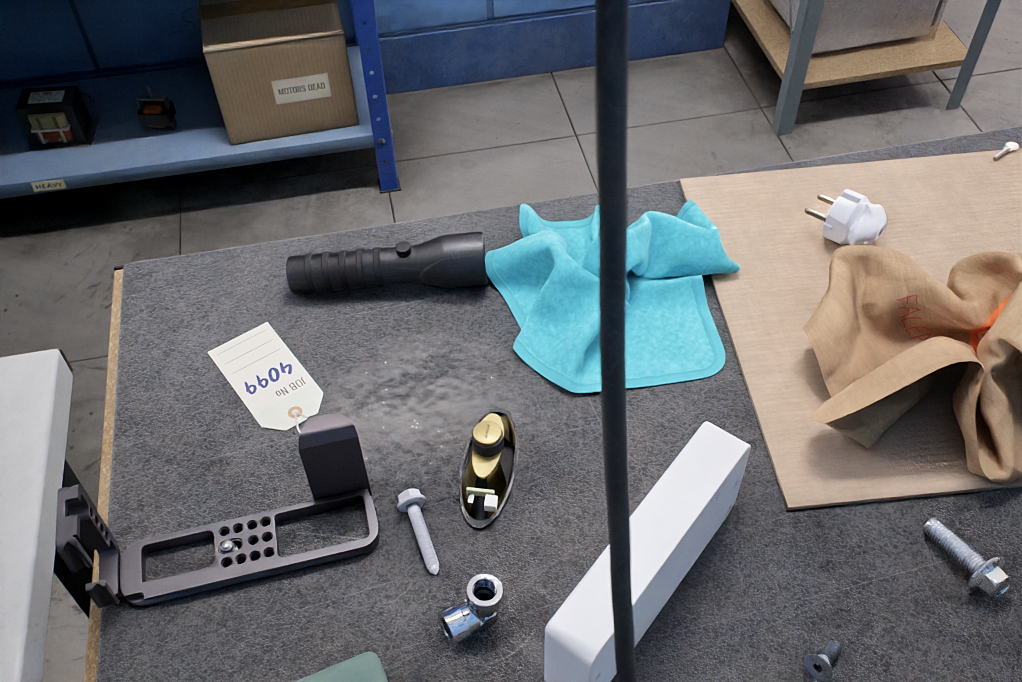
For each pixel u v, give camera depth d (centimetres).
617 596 28.3
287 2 181.6
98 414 165.4
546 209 77.5
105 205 198.4
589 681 48.8
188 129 190.9
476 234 70.5
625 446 24.8
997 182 77.9
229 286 72.8
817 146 206.3
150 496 61.5
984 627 55.2
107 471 64.1
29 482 59.9
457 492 61.2
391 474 62.1
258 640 55.4
